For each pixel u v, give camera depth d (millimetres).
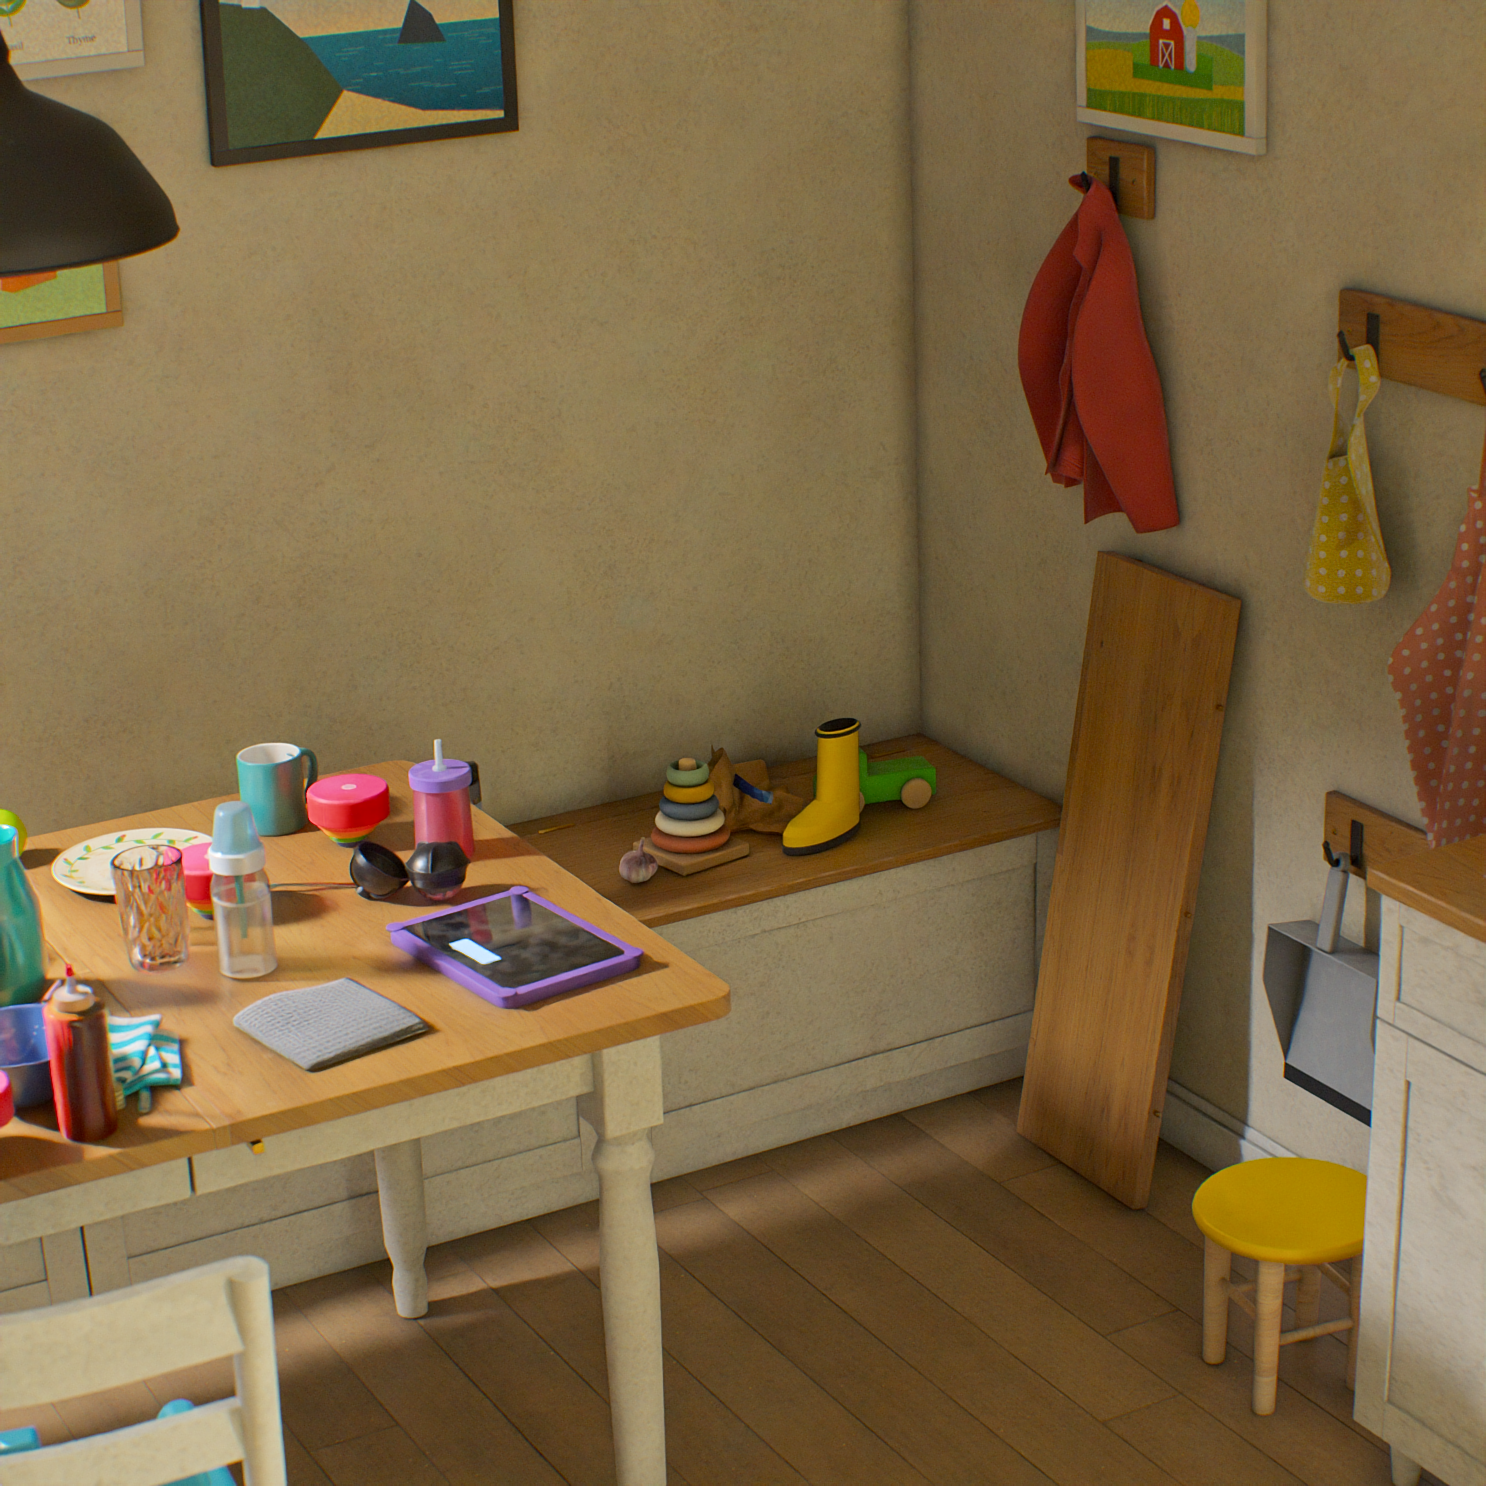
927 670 4880
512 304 4352
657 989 3247
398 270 4247
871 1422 3808
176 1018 3209
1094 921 4361
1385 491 3796
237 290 4135
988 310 4514
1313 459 3911
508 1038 3140
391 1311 4106
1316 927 4083
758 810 4565
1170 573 4211
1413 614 3796
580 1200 4386
